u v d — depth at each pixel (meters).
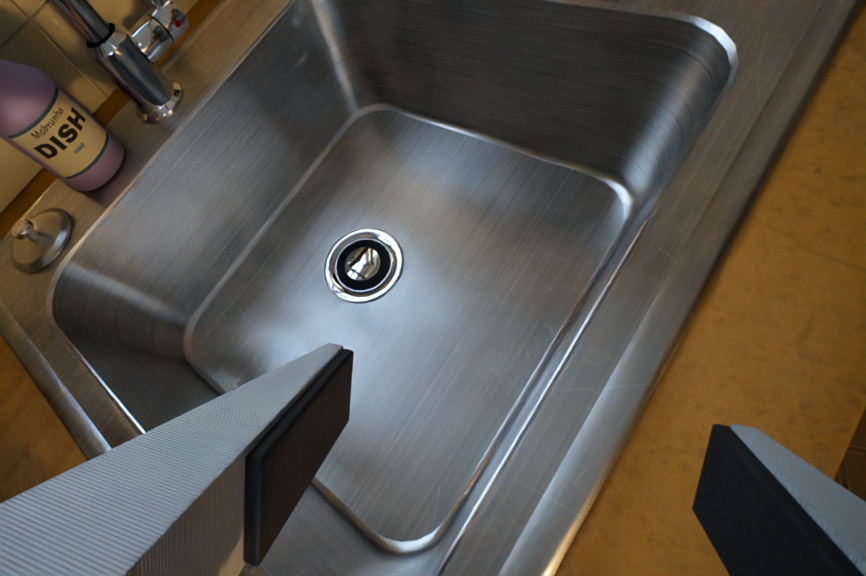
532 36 0.380
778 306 0.214
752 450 0.053
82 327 0.399
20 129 0.356
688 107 0.327
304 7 0.474
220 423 0.051
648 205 0.315
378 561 0.338
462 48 0.437
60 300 0.395
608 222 0.426
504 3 0.373
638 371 0.218
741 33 0.279
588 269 0.413
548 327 0.403
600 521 0.201
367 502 0.390
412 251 0.481
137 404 0.330
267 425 0.051
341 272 0.499
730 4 0.291
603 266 0.408
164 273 0.484
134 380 0.368
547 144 0.465
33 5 0.414
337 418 0.071
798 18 0.271
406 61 0.501
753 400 0.202
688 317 0.222
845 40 0.259
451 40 0.438
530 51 0.393
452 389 0.407
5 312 0.394
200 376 0.495
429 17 0.433
